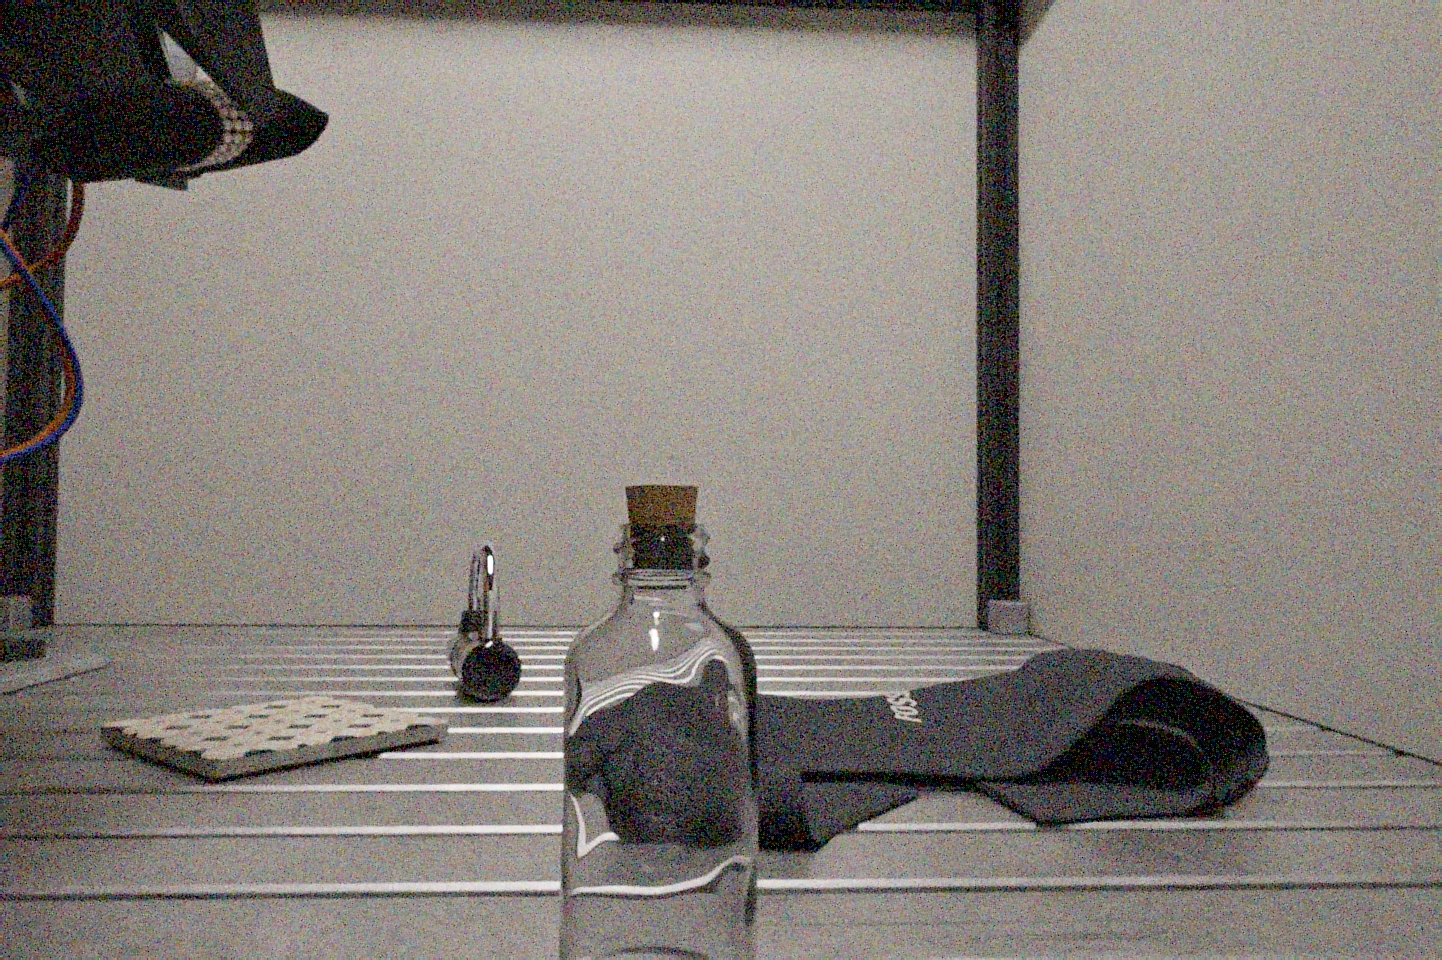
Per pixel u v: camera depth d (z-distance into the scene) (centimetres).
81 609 93.1
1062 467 84.5
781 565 96.3
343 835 32.9
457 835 33.1
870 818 34.5
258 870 28.9
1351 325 48.8
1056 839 32.4
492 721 50.5
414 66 96.4
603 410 96.1
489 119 96.5
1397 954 23.9
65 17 37.7
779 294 97.3
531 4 97.1
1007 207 95.6
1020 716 41.5
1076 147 82.2
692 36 97.8
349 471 94.7
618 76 97.3
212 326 94.6
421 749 44.2
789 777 31.7
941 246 98.2
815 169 97.9
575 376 96.0
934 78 98.8
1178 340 65.4
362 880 28.2
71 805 35.3
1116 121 74.9
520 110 96.7
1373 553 47.2
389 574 94.6
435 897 27.9
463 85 96.5
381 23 96.4
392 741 43.7
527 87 96.8
